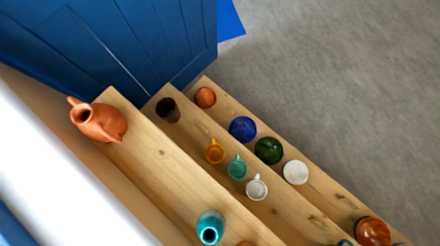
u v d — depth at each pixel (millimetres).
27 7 538
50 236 344
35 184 363
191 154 741
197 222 421
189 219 488
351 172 1479
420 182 1458
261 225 483
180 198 498
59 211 353
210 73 1663
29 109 420
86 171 382
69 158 381
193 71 1534
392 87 1618
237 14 1777
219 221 404
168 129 763
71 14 639
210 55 1553
